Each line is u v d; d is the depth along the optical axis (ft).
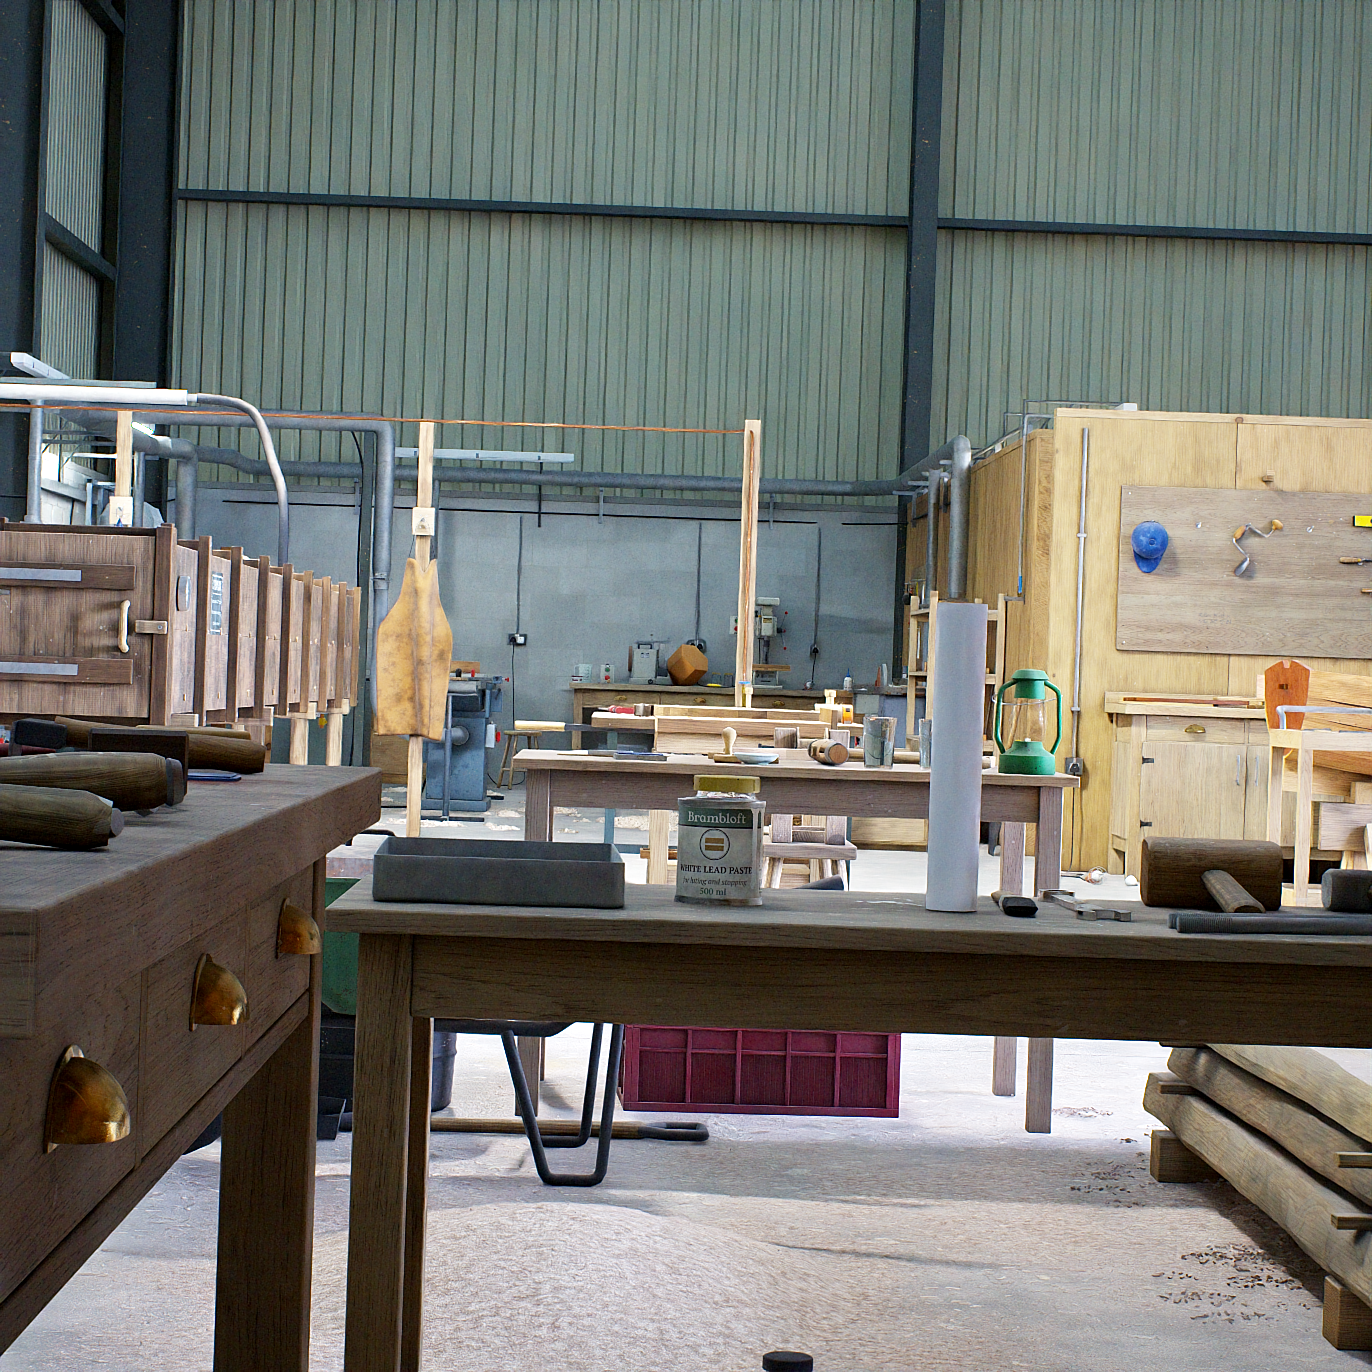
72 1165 4.728
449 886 10.111
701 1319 15.014
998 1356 15.028
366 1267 9.888
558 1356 14.461
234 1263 8.439
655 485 86.866
